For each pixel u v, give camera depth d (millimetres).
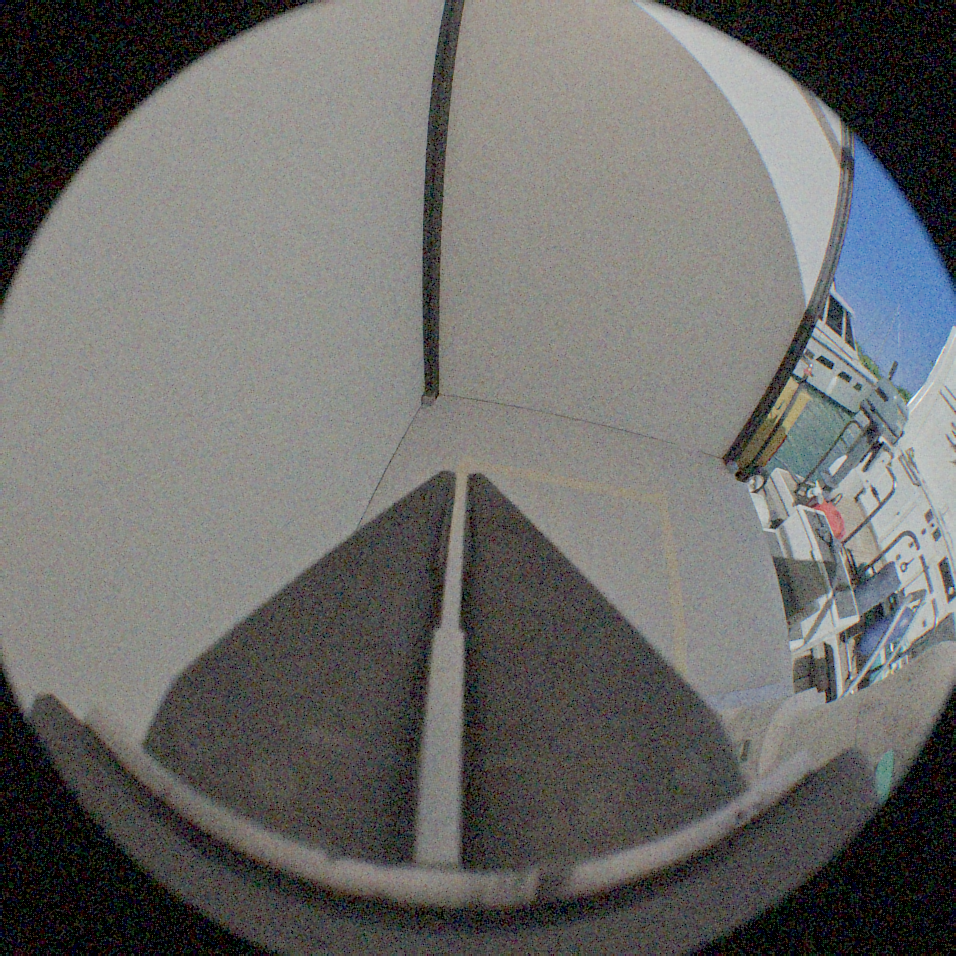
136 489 82
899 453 974
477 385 514
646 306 352
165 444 97
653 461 475
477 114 188
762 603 310
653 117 139
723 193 187
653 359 409
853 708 65
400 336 360
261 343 149
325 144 105
